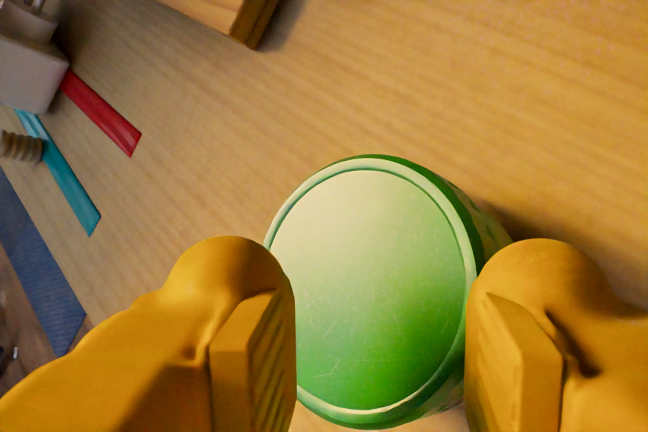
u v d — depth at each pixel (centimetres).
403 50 20.1
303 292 14.8
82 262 31.2
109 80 33.0
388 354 12.9
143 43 31.4
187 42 28.7
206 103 26.8
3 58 32.9
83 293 30.6
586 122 15.8
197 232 25.5
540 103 16.7
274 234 15.8
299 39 23.6
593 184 15.3
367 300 13.5
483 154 17.5
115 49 33.2
